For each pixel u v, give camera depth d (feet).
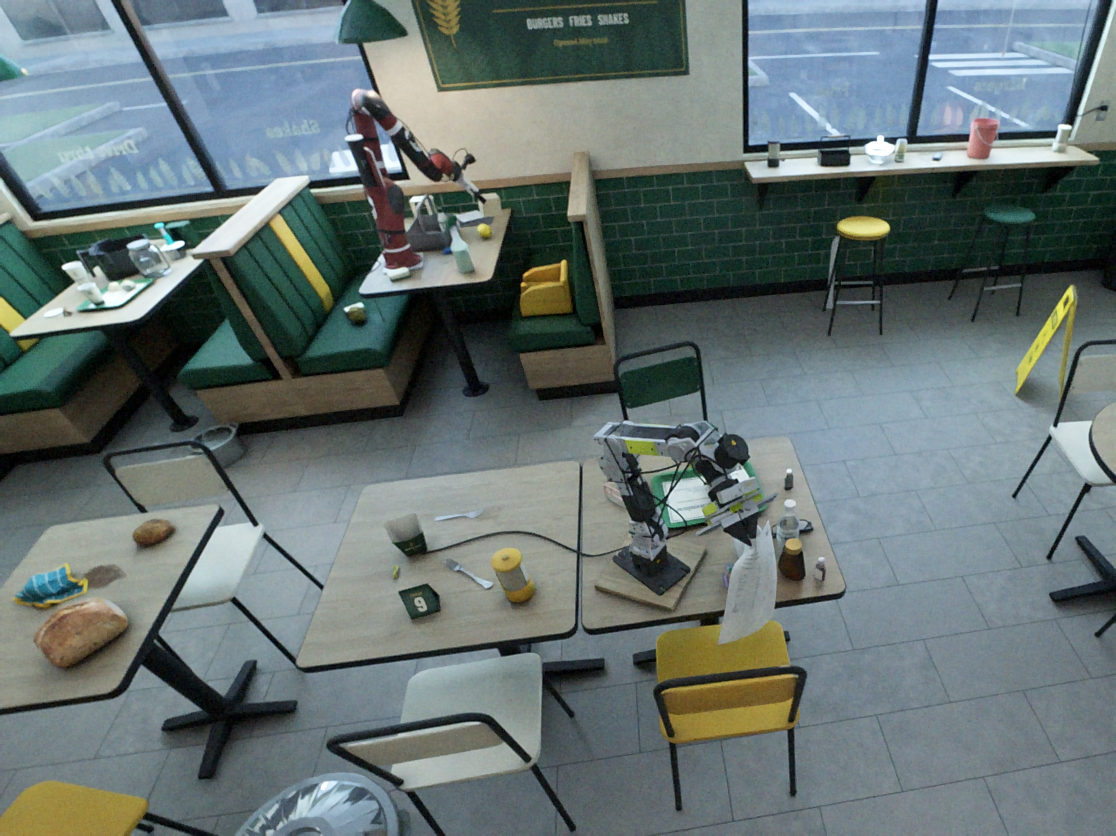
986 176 13.927
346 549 6.064
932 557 9.189
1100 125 13.477
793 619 8.450
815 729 7.338
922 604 8.590
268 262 10.160
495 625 5.399
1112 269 14.995
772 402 12.030
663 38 11.155
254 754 7.192
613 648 8.171
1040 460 10.706
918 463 10.692
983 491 10.174
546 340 11.209
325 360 10.763
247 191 11.903
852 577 8.947
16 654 5.239
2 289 10.853
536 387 11.887
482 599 5.602
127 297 10.368
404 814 5.192
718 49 11.430
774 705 5.889
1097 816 6.573
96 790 5.396
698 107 12.084
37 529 9.951
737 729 5.717
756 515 4.380
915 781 6.885
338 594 5.667
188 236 11.697
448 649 5.242
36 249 11.633
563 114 11.795
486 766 5.504
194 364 10.537
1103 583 8.546
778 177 12.245
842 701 7.586
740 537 4.380
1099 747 7.109
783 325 14.172
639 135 12.278
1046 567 9.018
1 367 10.662
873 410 11.797
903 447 11.003
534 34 10.796
